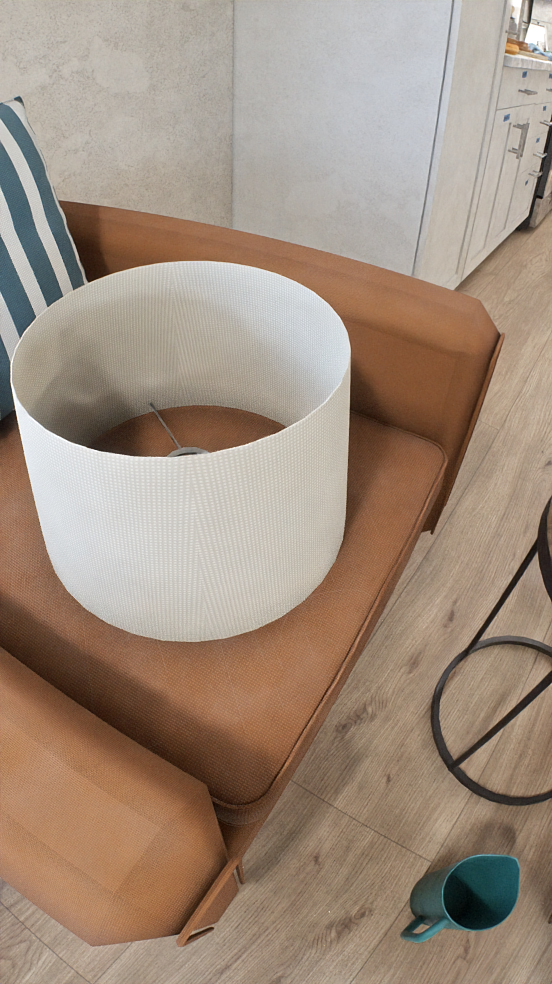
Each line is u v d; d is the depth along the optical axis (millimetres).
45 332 538
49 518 502
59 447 412
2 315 643
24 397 524
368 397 793
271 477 437
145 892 272
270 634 563
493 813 813
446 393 721
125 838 284
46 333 541
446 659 1016
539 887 715
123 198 1245
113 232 853
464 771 868
